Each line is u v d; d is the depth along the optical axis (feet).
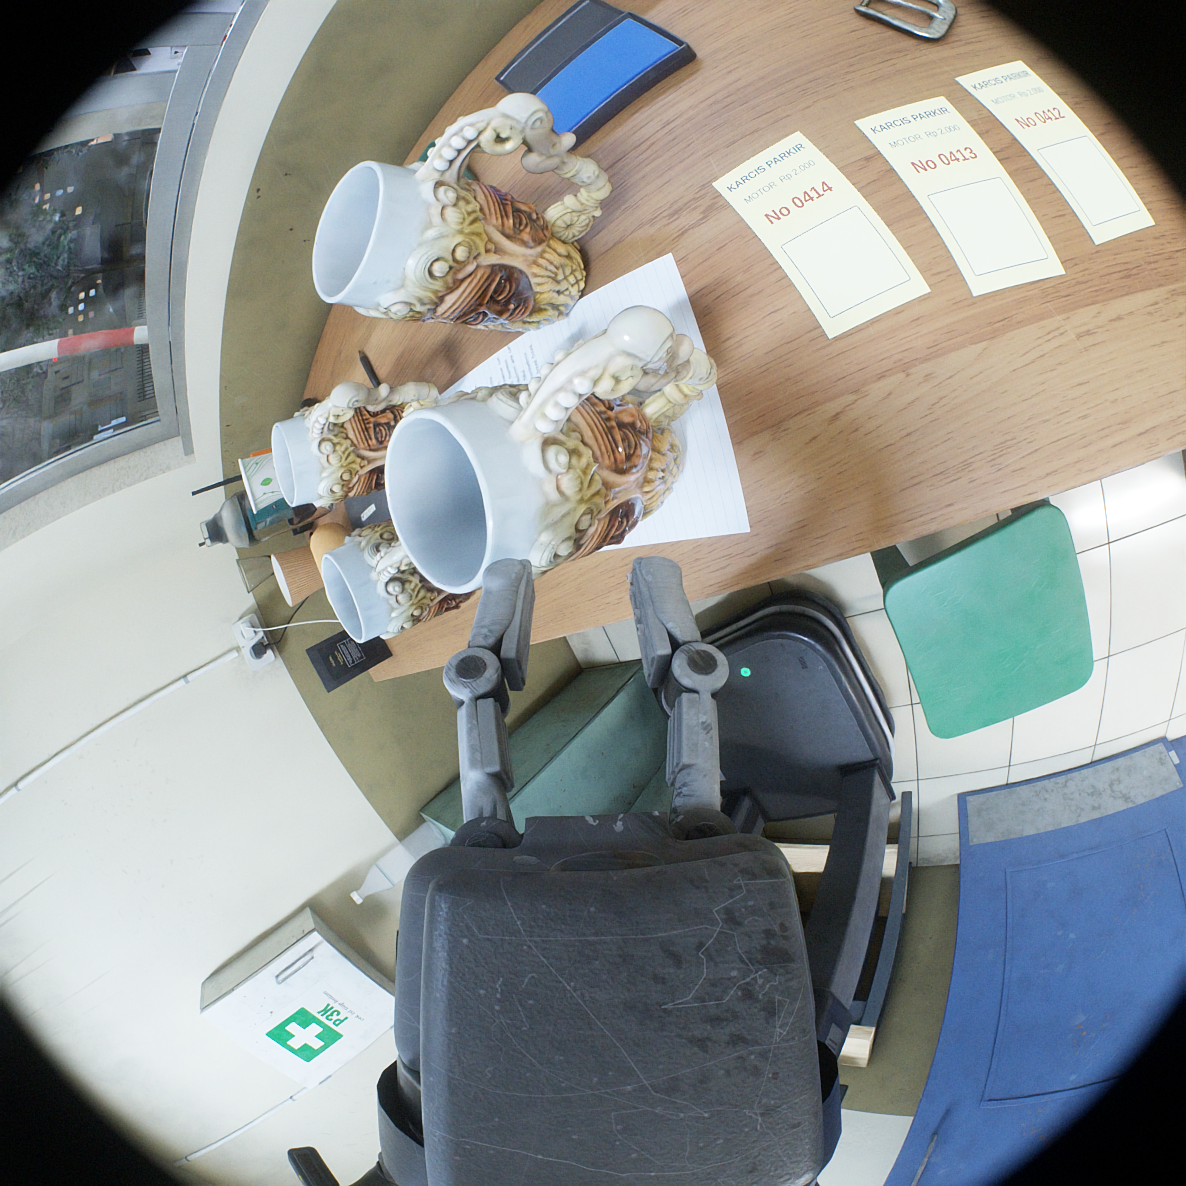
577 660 4.965
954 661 1.251
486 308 0.520
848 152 0.278
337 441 0.766
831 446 0.547
